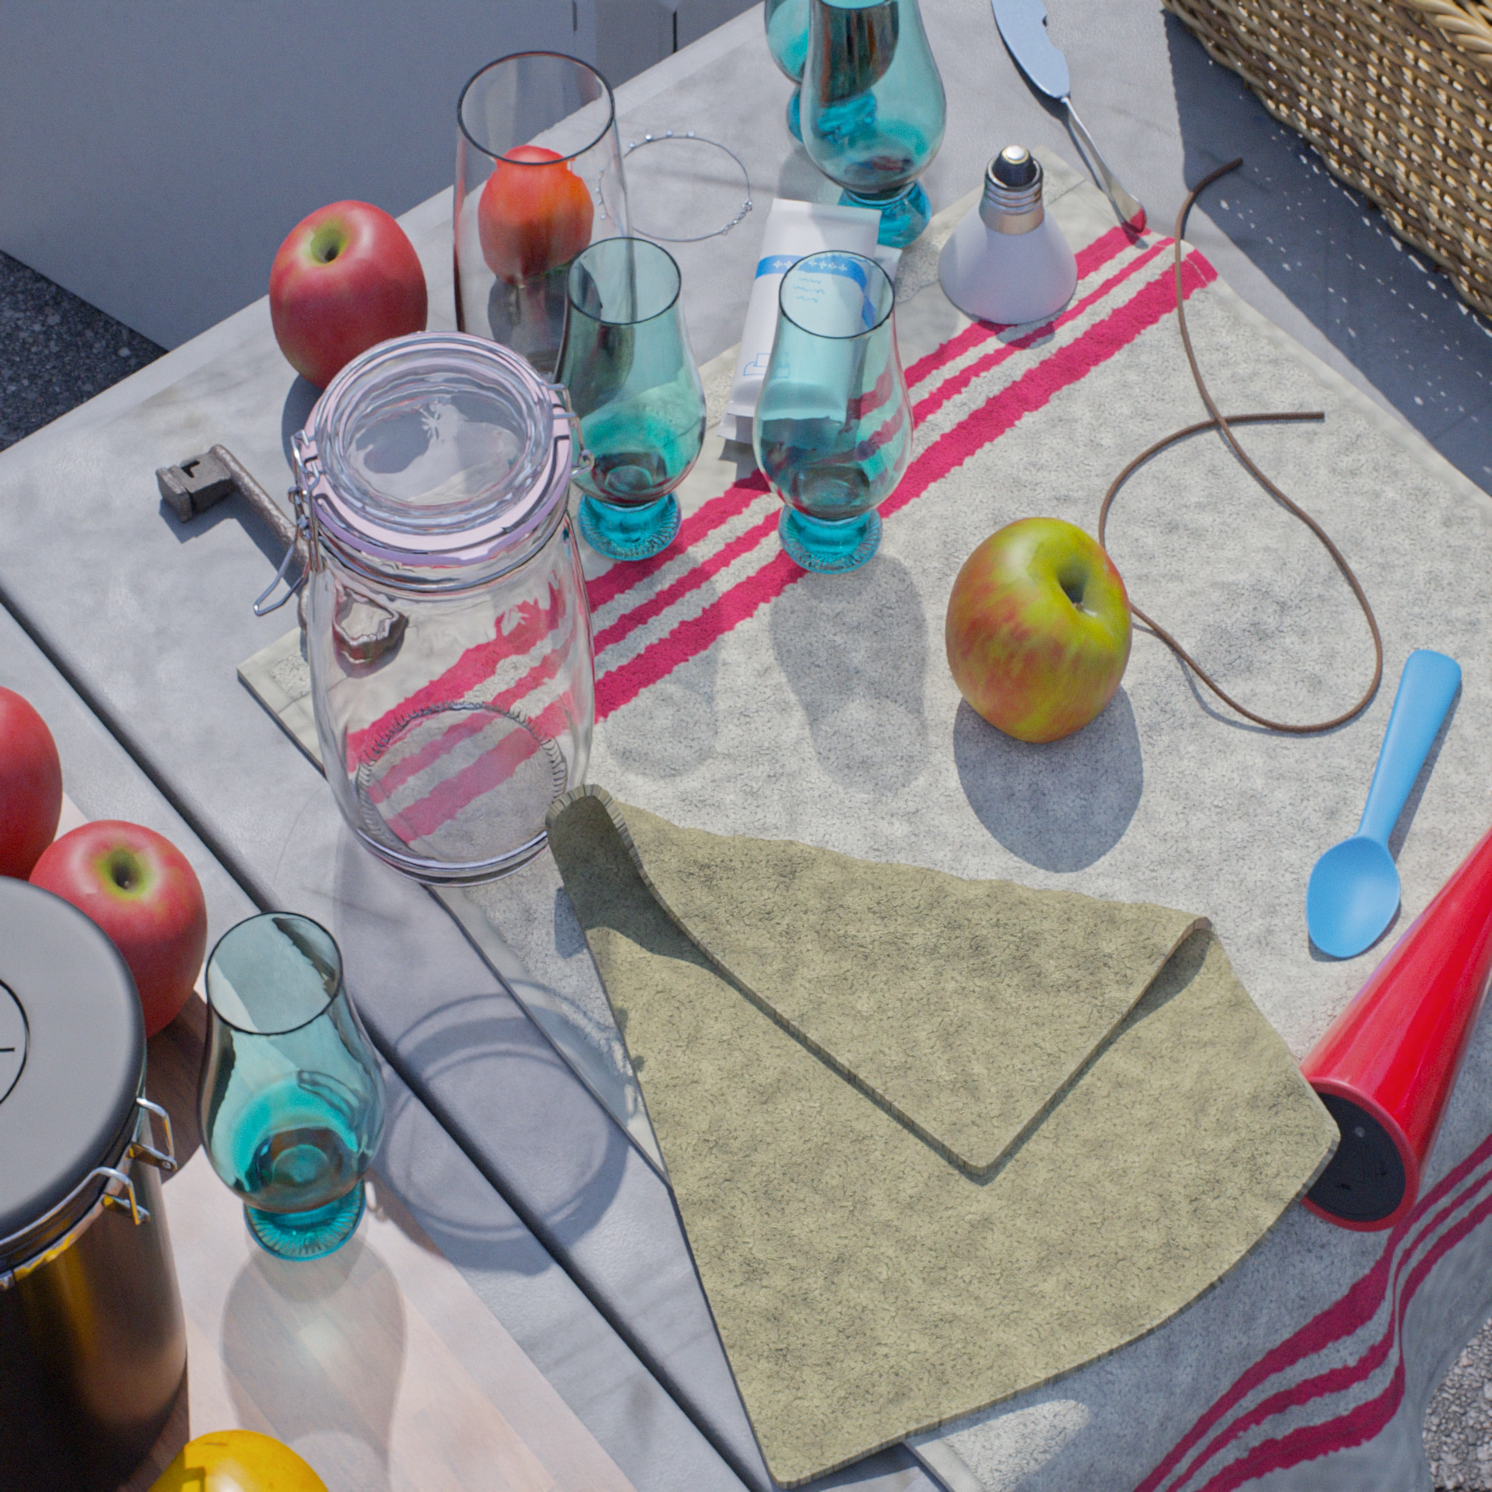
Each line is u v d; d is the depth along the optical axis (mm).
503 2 2109
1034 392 1431
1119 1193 1168
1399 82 1446
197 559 1377
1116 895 1265
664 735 1313
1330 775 1302
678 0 2136
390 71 2217
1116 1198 1167
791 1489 1113
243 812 1293
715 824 1286
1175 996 1229
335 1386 1136
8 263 2639
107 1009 1040
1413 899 1260
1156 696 1317
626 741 1311
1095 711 1284
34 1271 1017
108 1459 1096
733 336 1462
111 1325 1062
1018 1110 1193
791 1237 1162
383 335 1397
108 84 2429
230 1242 1172
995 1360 1134
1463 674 1335
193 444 1419
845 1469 1118
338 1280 1162
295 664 1336
